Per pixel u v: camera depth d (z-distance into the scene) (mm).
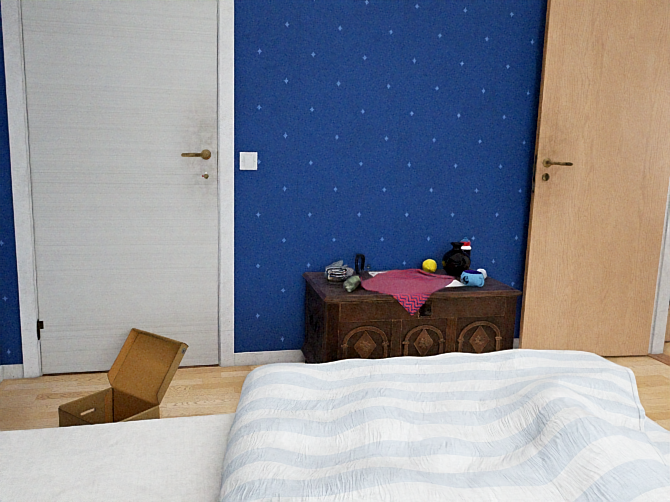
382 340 2733
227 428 1330
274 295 3146
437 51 3119
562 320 3362
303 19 2939
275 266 3121
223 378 2987
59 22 2704
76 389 2809
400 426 1076
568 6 3063
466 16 3122
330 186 3114
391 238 3239
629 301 3393
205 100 2903
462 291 2785
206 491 1094
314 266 3168
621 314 3401
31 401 2670
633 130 3221
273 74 2952
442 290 2793
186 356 3098
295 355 3217
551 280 3312
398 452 1010
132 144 2862
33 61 2707
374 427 1062
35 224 2826
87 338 2970
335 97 3040
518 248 3423
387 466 942
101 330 2979
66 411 2238
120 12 2753
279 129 3004
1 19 2649
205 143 2937
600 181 3248
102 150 2837
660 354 3507
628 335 3429
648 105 3207
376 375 1339
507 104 3257
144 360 2385
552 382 1222
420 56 3103
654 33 3143
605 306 3380
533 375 1375
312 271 3170
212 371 3073
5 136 2732
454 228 3312
